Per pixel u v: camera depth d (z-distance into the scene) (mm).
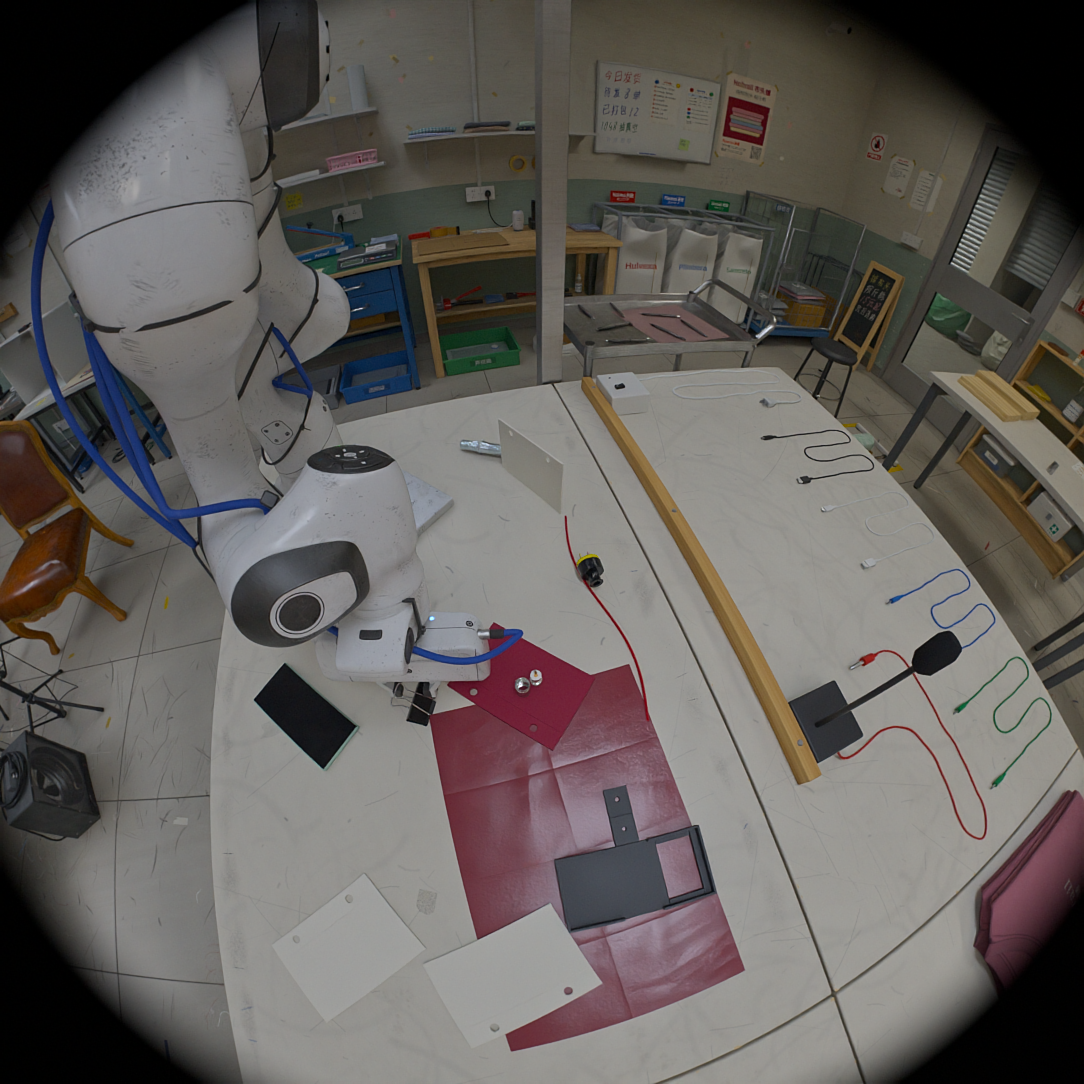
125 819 903
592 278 2647
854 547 675
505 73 1455
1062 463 952
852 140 1902
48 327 1268
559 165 578
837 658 547
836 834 400
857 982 283
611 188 2141
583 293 2550
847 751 463
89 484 1950
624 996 309
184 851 888
